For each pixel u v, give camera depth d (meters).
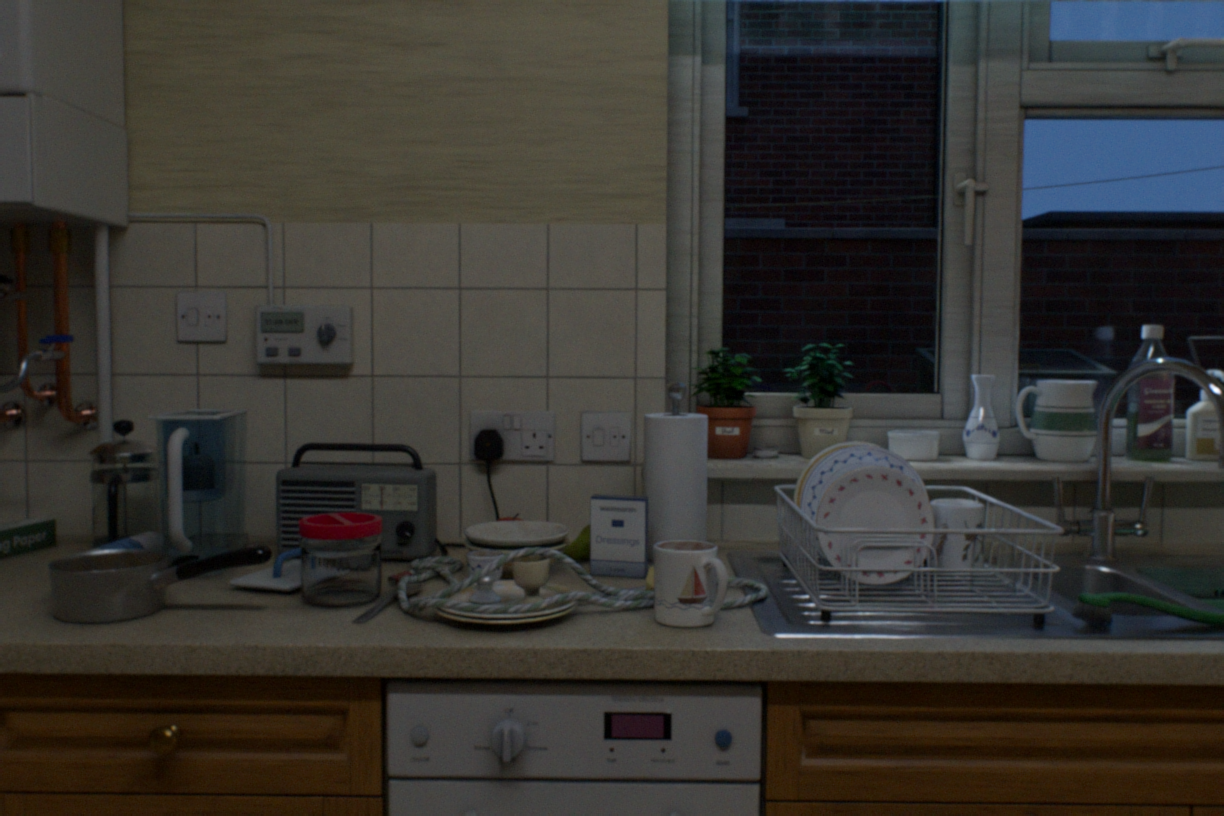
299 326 1.731
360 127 1.755
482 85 1.748
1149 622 1.303
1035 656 1.185
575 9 1.739
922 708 1.211
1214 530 1.768
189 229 1.760
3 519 1.793
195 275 1.764
